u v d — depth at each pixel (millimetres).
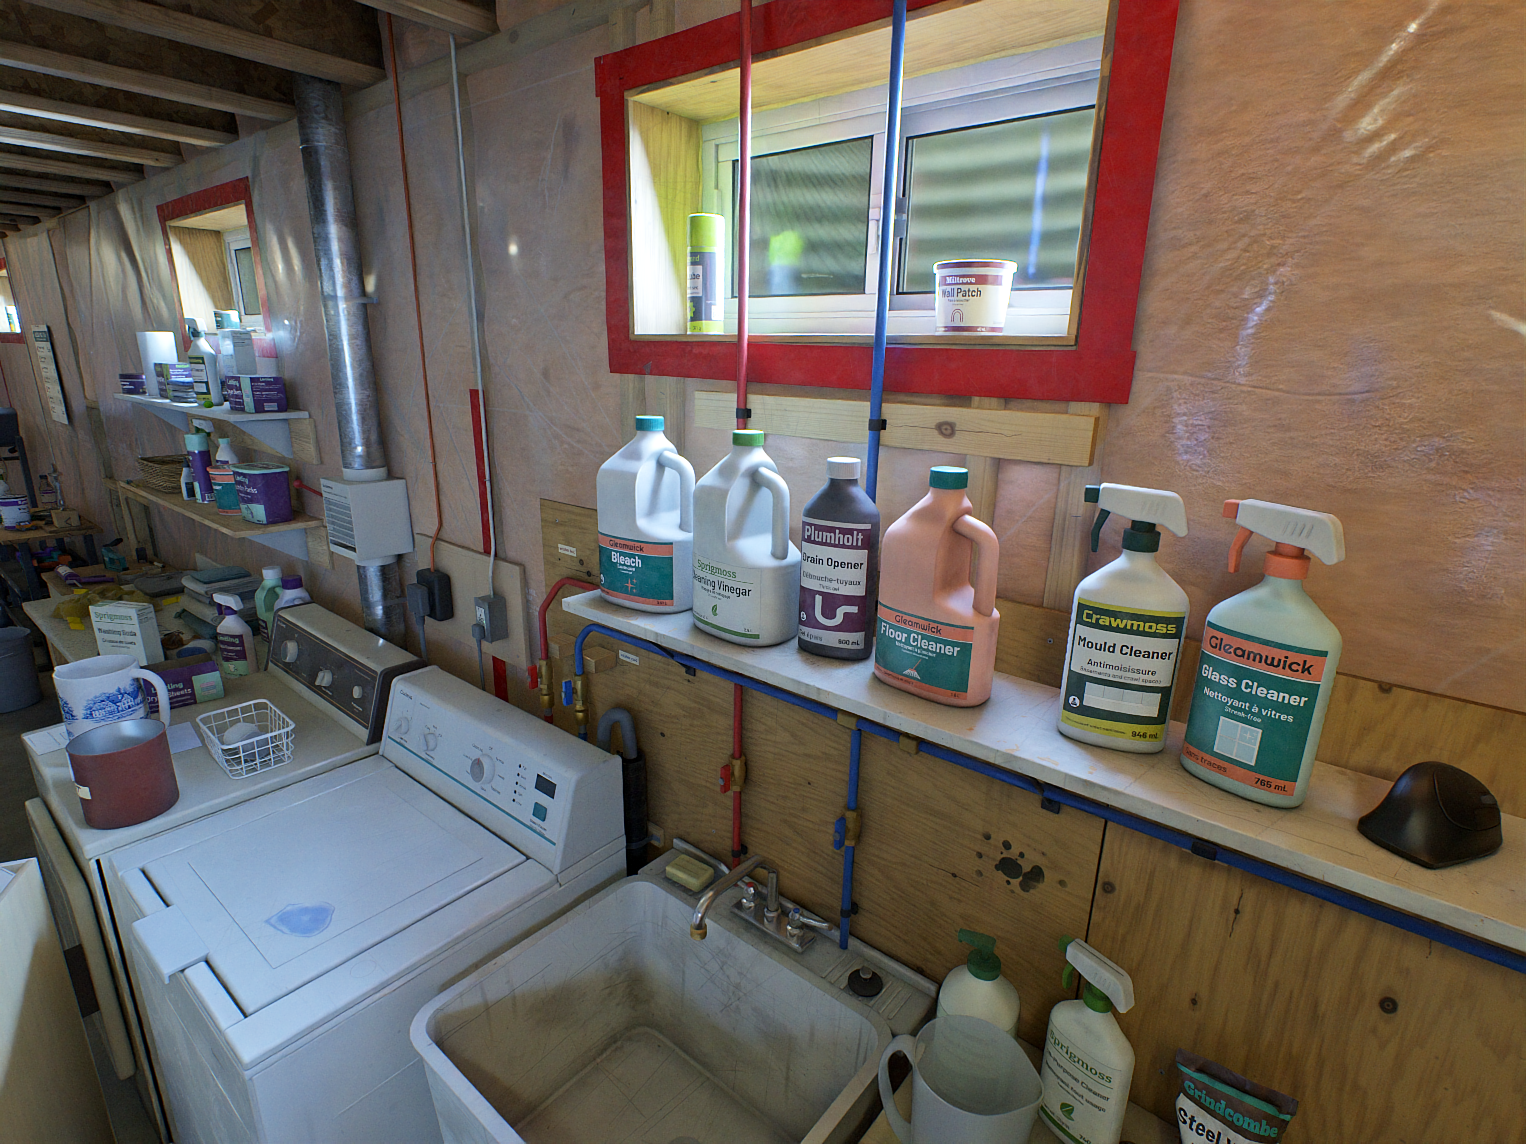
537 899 1401
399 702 1805
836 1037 1244
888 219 1013
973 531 872
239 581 2714
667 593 1196
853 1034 1219
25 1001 1430
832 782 1310
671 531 1186
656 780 1625
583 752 1512
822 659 1044
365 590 2116
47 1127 1462
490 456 1807
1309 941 891
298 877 1400
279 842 1497
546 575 1729
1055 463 955
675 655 1430
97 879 1505
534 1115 1378
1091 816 1029
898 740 1143
